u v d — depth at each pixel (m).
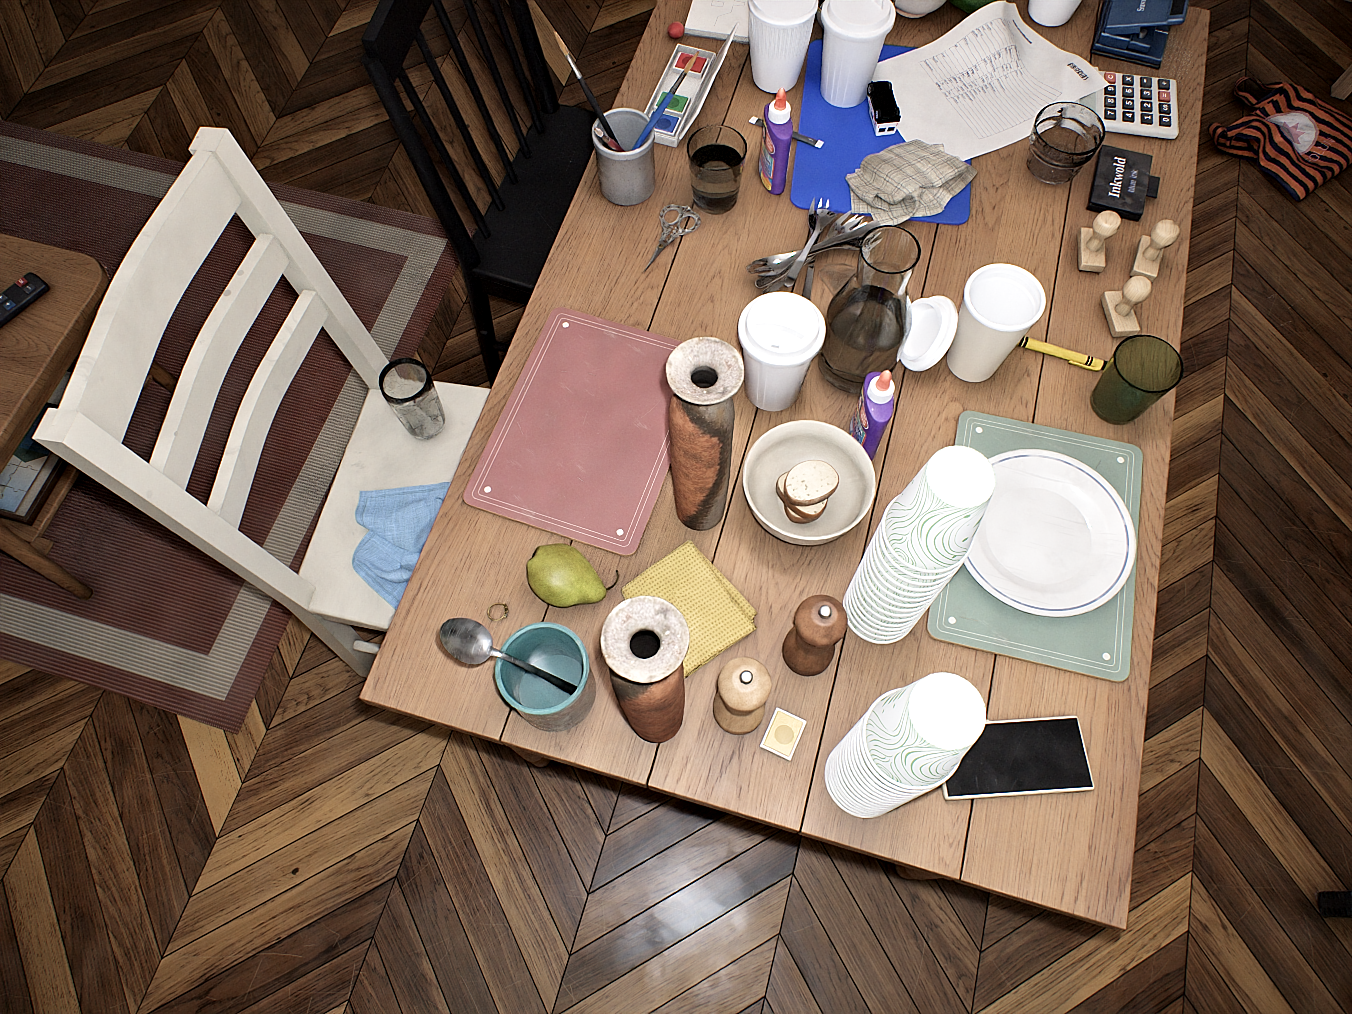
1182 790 1.654
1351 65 2.256
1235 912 1.574
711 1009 1.525
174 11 2.484
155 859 1.628
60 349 1.548
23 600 1.817
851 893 1.594
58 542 1.866
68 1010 1.535
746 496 0.998
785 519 1.046
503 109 2.328
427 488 1.402
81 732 1.719
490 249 1.585
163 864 1.624
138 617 1.800
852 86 1.267
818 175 1.256
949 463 0.719
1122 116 1.274
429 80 2.372
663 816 1.647
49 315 1.566
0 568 1.845
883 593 0.877
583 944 1.566
